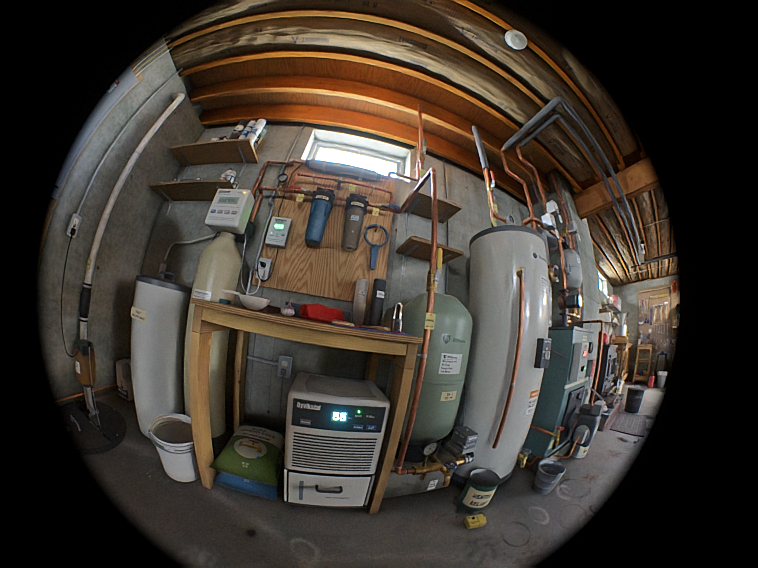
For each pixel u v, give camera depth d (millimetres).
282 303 1092
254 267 1051
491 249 882
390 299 1198
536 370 670
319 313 852
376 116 1311
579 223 1078
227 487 485
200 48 341
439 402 729
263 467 557
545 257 766
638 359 1134
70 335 284
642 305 1295
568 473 427
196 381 498
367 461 569
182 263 998
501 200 1504
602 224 1148
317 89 916
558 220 1200
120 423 401
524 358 688
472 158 1438
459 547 279
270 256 1089
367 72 888
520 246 773
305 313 818
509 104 682
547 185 1248
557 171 1127
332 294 1125
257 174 1145
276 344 1061
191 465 439
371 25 427
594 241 1520
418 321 825
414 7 266
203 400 528
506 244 817
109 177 411
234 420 859
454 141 1398
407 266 1240
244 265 1076
